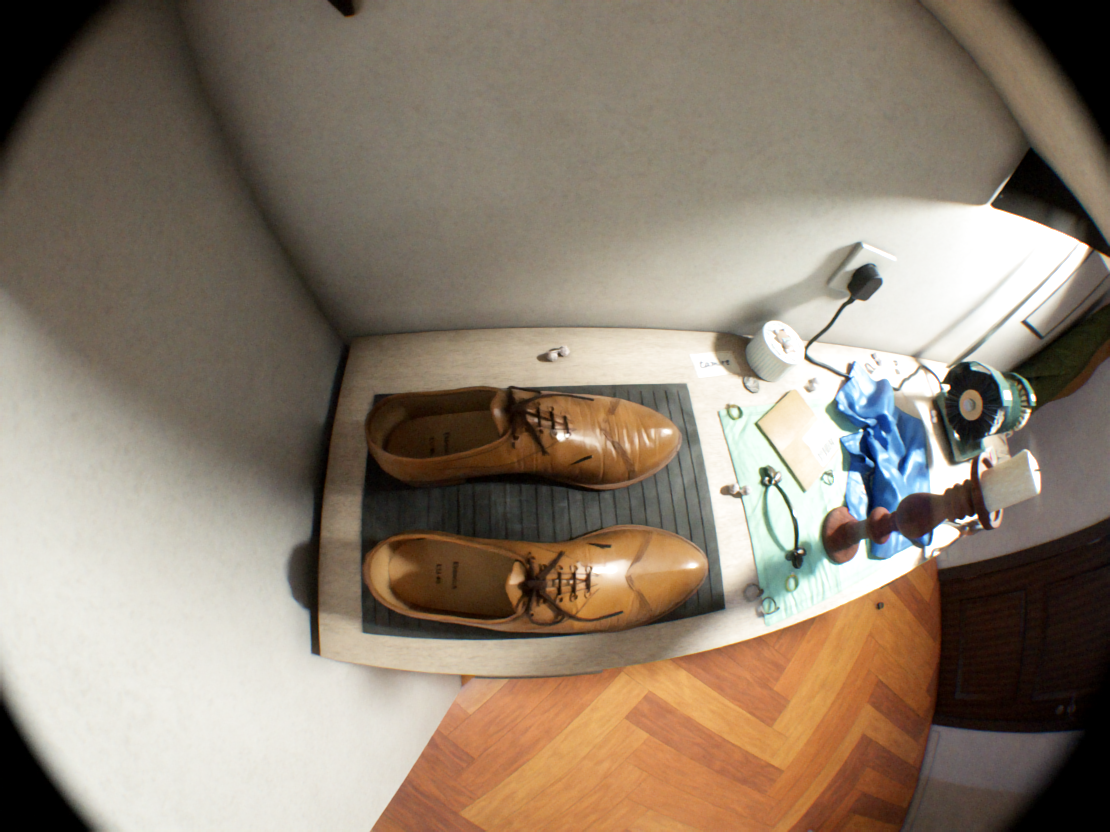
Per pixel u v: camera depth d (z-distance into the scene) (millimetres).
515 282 375
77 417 71
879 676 930
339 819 185
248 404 247
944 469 408
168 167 103
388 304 386
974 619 760
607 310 427
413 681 569
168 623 117
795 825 622
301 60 118
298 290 317
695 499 369
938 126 116
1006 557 662
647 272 366
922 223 231
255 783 117
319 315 369
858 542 324
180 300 154
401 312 402
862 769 705
